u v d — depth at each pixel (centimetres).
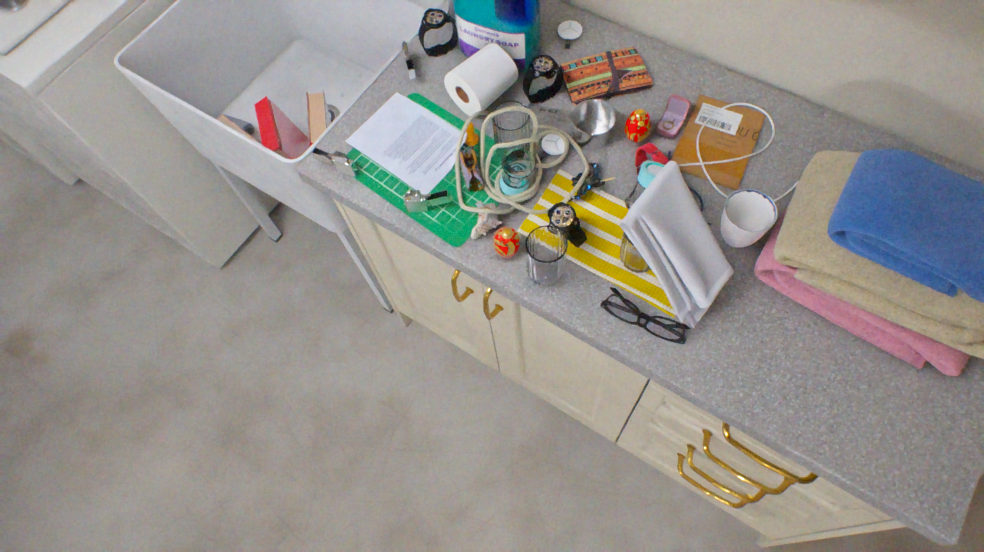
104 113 151.3
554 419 187.6
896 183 88.6
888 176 89.6
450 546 174.6
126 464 190.0
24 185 237.4
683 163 114.8
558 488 179.3
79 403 199.2
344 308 207.4
